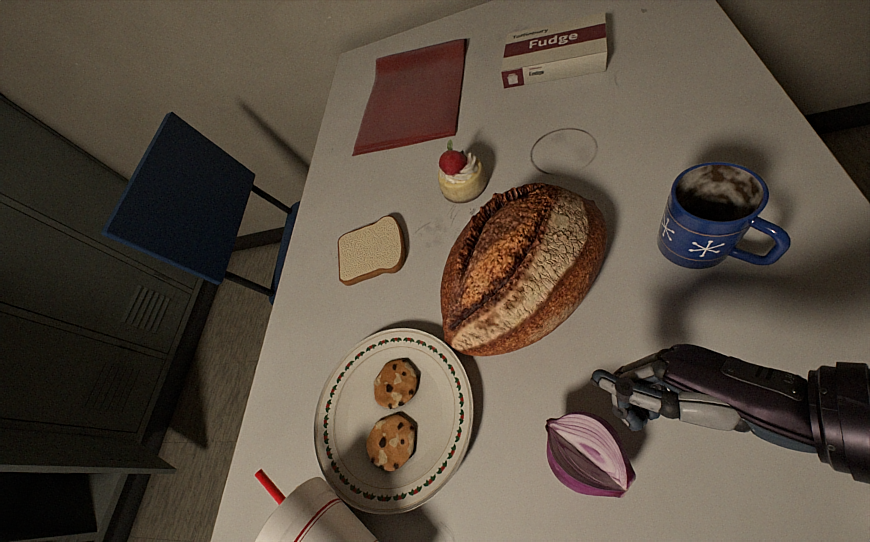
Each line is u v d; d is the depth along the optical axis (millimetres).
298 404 498
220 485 1279
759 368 241
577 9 738
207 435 1397
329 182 717
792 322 367
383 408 452
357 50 954
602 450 323
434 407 433
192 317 1644
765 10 903
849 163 1142
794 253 397
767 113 490
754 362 360
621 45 645
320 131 818
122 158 1350
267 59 1023
